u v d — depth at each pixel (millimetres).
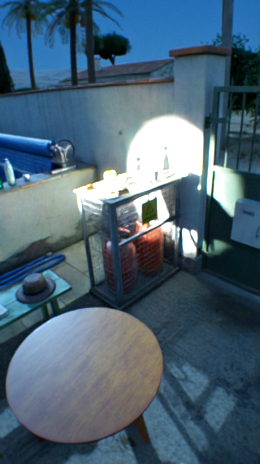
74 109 3293
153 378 1304
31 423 1122
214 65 2023
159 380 1293
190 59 2015
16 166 3878
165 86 2313
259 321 2208
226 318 2259
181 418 1563
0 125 5024
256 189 2100
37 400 1216
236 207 2160
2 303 1856
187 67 2056
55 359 1417
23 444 1449
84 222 2299
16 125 4549
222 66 2101
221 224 2441
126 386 1272
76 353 1449
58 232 3264
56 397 1229
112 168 3190
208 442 1435
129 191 2067
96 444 1450
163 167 2658
